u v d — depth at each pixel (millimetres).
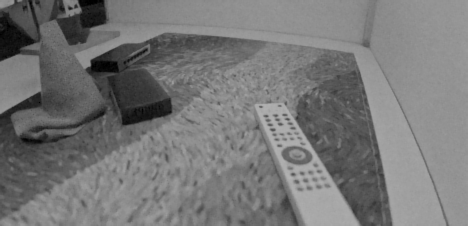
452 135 237
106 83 488
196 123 368
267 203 245
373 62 646
